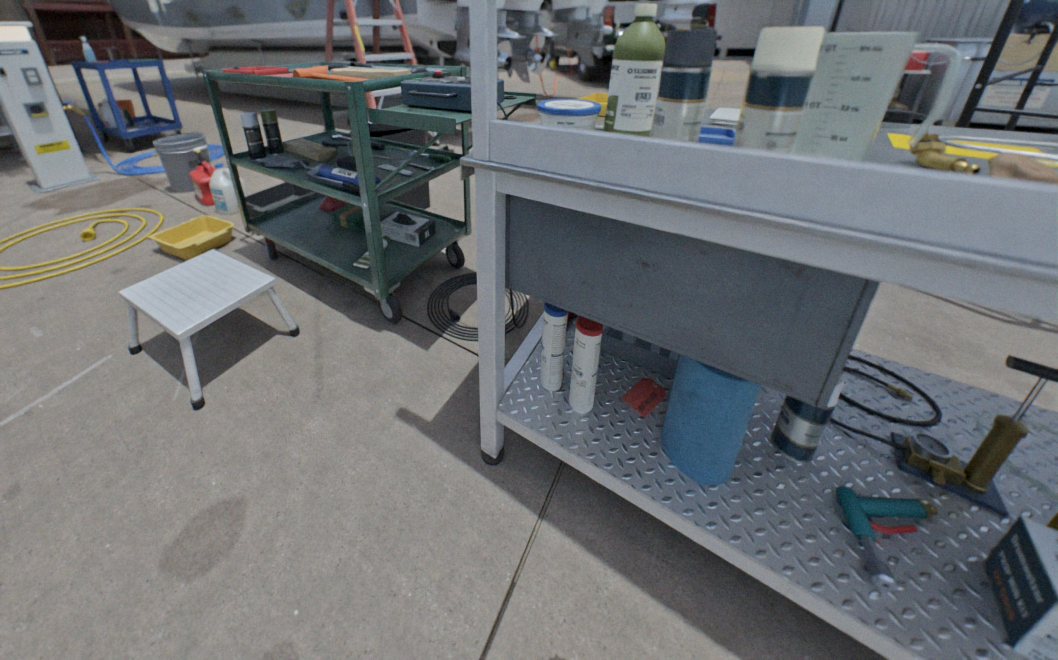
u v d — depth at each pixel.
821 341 0.501
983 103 3.585
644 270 0.610
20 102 2.557
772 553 0.609
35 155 2.656
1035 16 3.279
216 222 2.040
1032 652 0.498
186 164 2.576
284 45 5.379
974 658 0.504
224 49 6.361
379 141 1.857
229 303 1.143
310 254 1.480
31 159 2.644
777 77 0.461
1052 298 0.346
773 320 0.526
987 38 3.949
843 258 0.423
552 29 11.100
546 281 0.728
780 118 0.472
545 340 0.852
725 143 0.671
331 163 1.599
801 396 0.536
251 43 5.690
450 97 1.012
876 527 0.625
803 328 0.508
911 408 0.835
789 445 0.736
